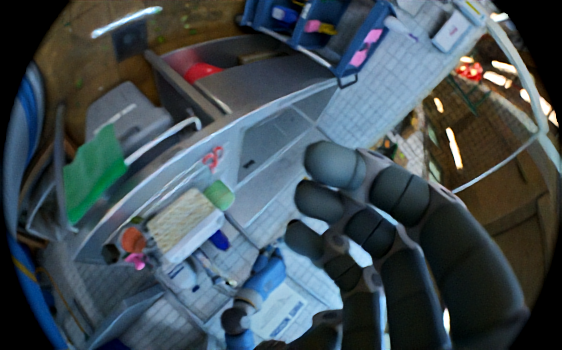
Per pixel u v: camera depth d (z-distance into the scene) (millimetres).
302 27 605
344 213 100
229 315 324
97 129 388
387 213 74
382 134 1137
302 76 786
